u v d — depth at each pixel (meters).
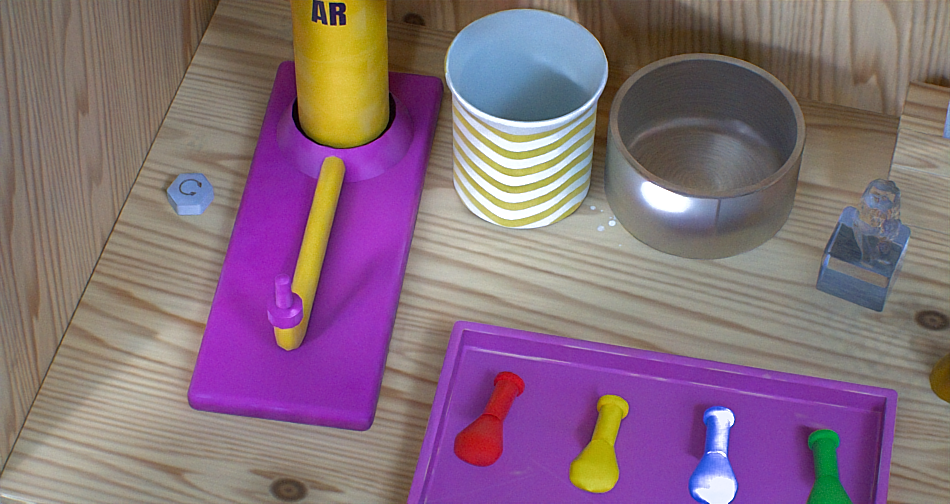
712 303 1.239
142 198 1.283
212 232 1.268
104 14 1.179
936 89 1.262
